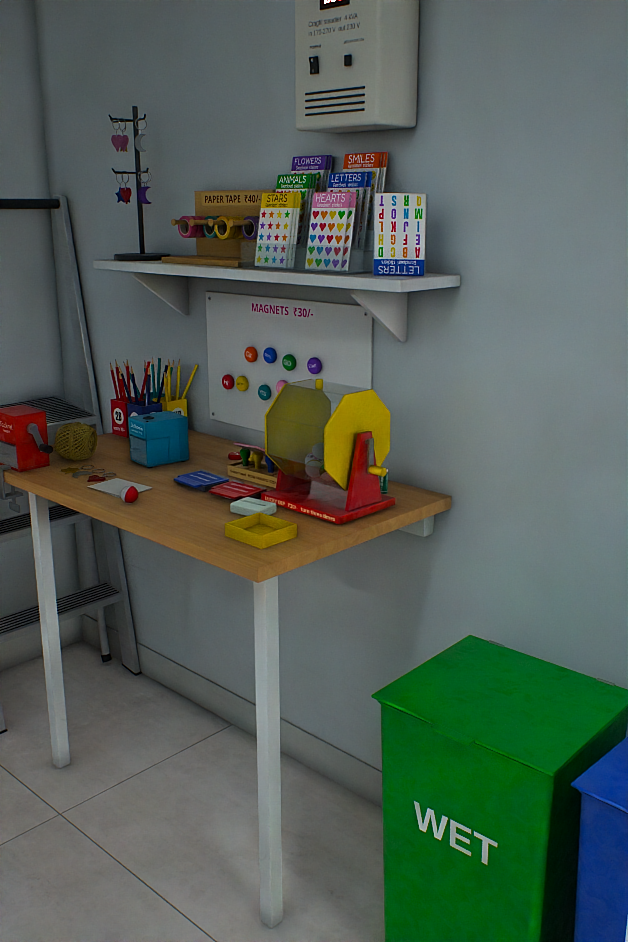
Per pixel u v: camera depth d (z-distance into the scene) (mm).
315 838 1951
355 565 1958
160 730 2355
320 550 1494
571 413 1532
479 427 1666
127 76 2161
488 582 1722
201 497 1737
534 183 1496
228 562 1443
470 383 1661
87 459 2000
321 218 1677
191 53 1995
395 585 1889
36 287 2515
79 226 2422
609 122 1391
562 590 1613
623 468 1487
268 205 1770
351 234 1644
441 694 1492
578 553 1576
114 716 2420
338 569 1997
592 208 1436
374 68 1536
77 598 2527
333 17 1574
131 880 1831
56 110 2389
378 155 1673
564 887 1433
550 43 1430
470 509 1717
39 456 1929
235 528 1511
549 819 1329
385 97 1555
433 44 1575
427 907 1528
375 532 1591
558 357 1528
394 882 1568
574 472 1550
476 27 1512
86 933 1698
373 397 1612
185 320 2192
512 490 1644
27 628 2377
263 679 1572
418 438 1770
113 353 2430
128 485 1802
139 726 2373
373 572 1925
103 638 2673
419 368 1734
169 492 1768
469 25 1520
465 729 1392
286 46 1804
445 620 1814
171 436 1943
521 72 1473
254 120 1904
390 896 1584
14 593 2646
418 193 1561
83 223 2406
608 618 1561
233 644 2318
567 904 1460
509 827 1369
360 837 1954
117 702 2488
